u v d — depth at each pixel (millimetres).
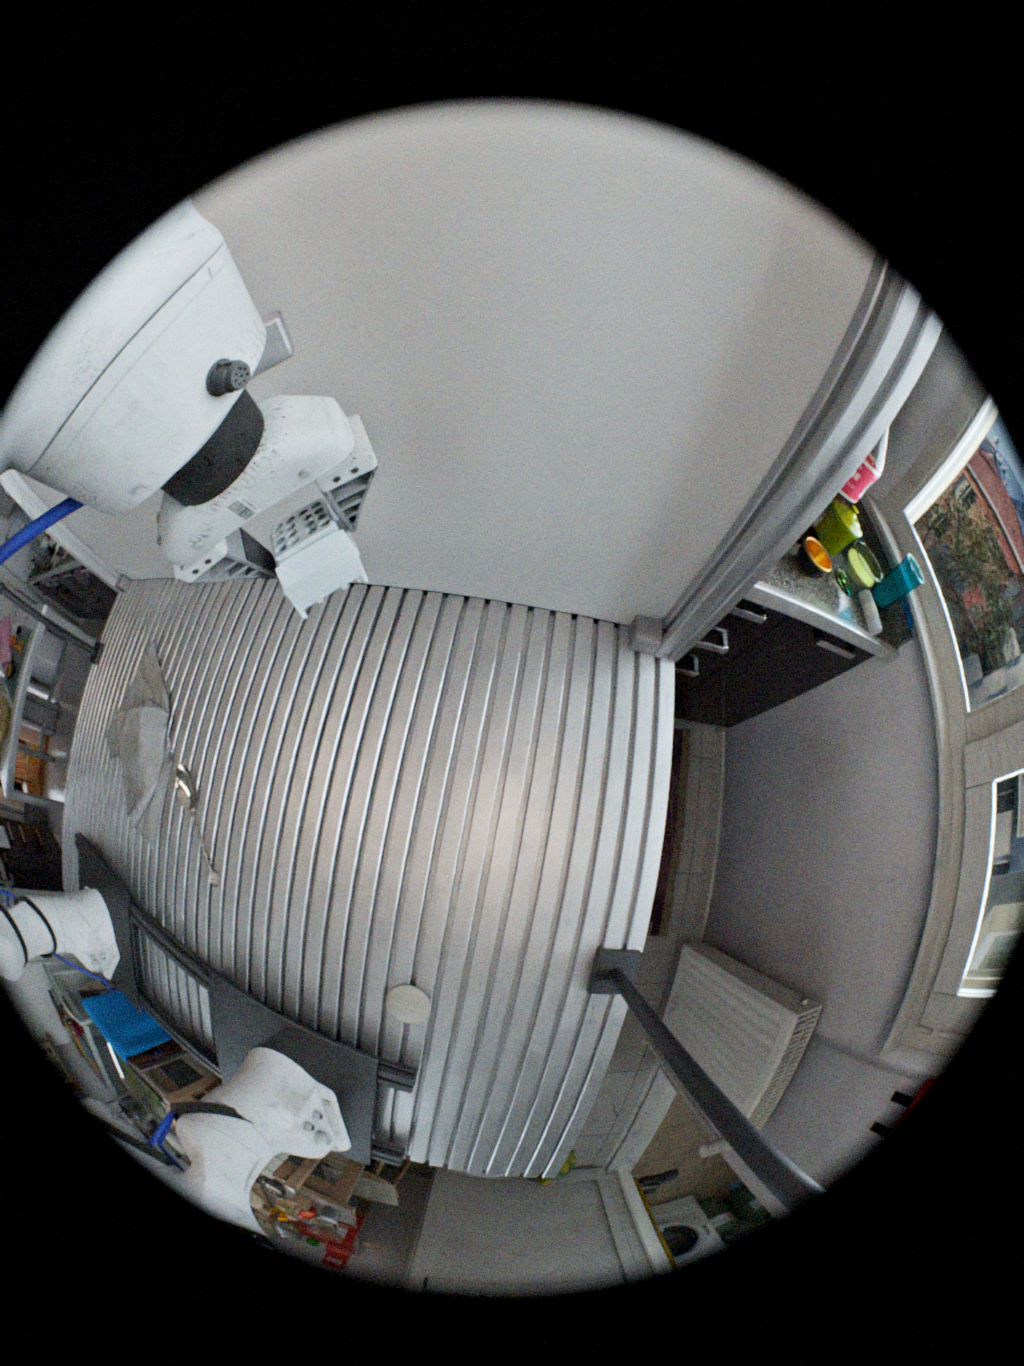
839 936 411
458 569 434
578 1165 660
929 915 173
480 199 59
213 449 75
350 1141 214
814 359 88
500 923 378
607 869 384
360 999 336
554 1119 267
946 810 217
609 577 387
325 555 197
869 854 413
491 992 341
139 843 376
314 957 348
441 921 369
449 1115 272
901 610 385
